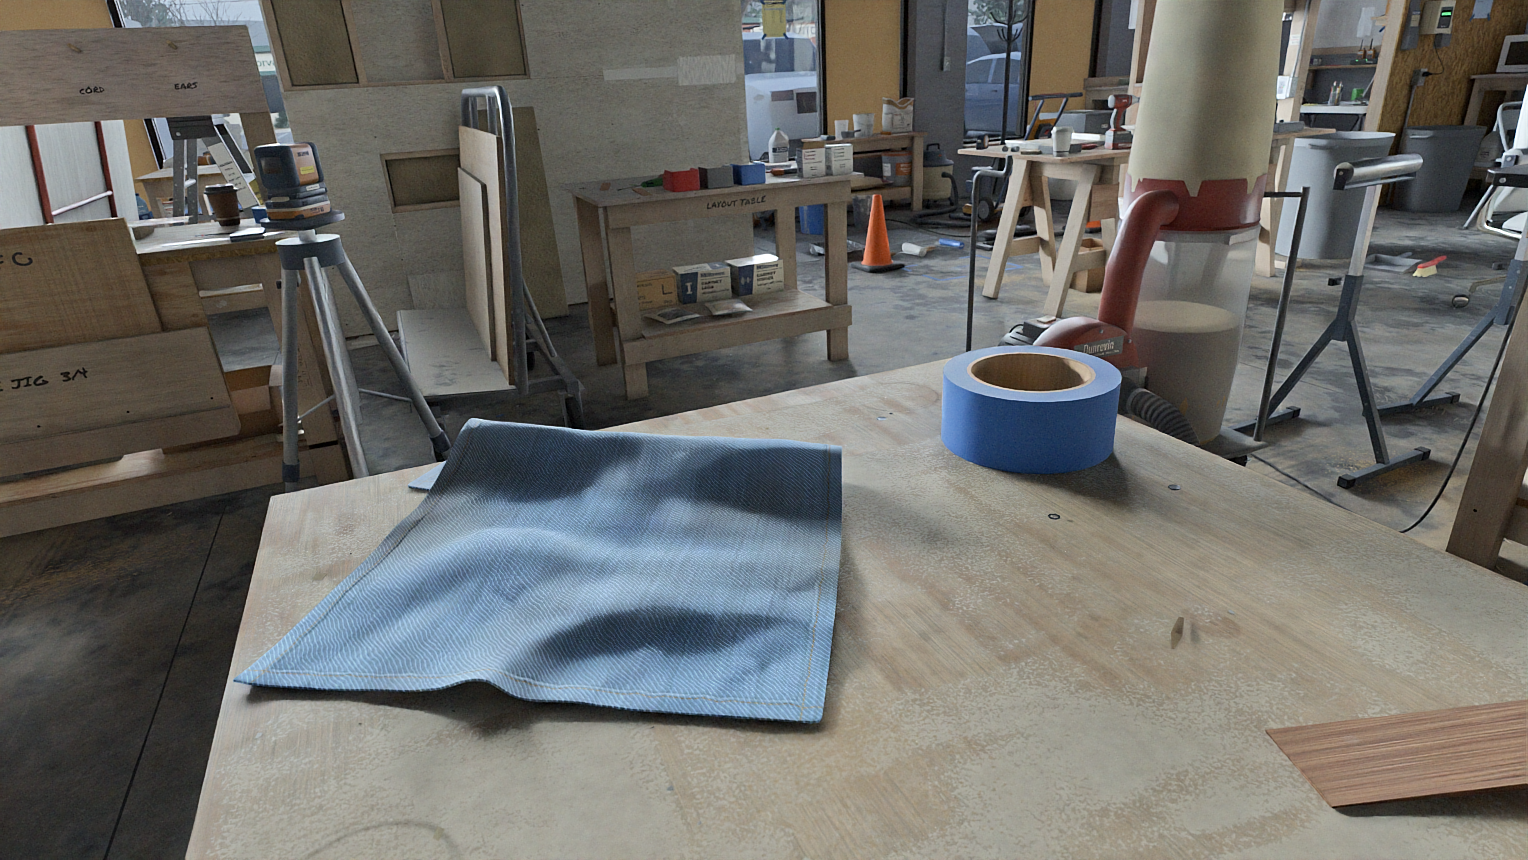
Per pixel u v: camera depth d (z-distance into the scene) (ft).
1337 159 15.740
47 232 7.275
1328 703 1.074
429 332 10.776
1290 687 1.104
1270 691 1.098
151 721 5.796
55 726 5.802
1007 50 24.449
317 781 1.038
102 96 8.520
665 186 10.601
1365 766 0.969
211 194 8.862
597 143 15.332
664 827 0.947
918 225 22.036
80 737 5.687
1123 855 0.885
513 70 14.431
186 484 8.495
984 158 26.873
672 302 12.186
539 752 1.064
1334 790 0.943
